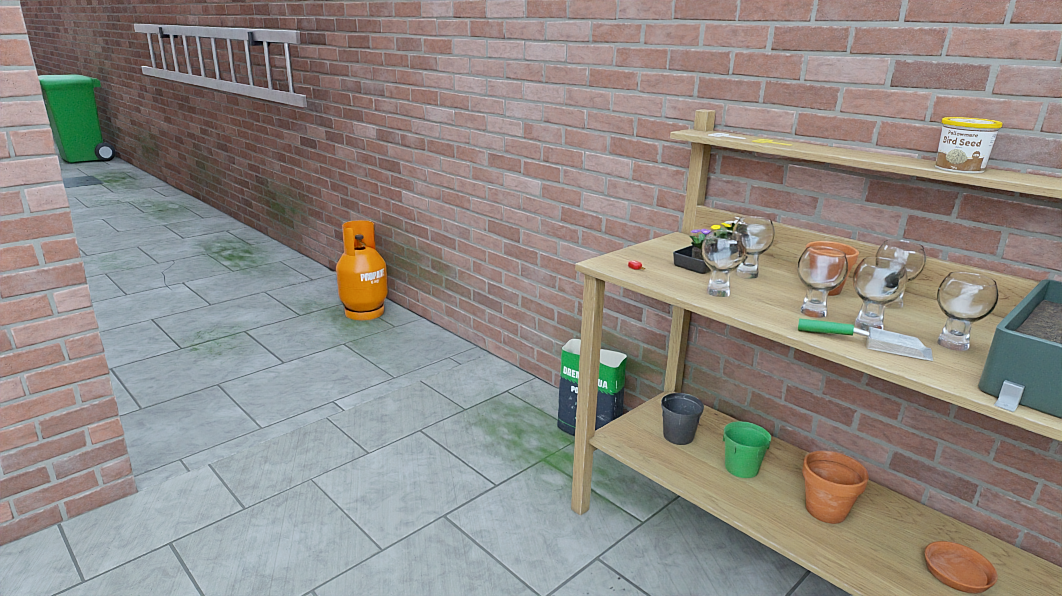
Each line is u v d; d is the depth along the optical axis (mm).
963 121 1498
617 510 2206
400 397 2839
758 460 1885
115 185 6297
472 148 2963
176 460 2405
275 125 4365
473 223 3091
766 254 1985
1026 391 1191
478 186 2997
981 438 1743
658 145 2250
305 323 3515
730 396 2285
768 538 1688
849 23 1732
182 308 3662
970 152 1486
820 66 1807
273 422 2642
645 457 1996
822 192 1888
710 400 2351
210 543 2025
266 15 4086
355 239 3575
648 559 2003
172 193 6055
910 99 1671
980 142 1474
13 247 1804
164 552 1989
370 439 2548
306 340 3326
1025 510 1709
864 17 1702
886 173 1753
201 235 4908
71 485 2081
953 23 1570
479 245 3102
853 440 2002
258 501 2208
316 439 2540
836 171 1848
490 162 2897
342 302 3788
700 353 2333
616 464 2435
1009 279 1555
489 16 2680
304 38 3812
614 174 2415
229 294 3861
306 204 4325
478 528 2112
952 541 1692
